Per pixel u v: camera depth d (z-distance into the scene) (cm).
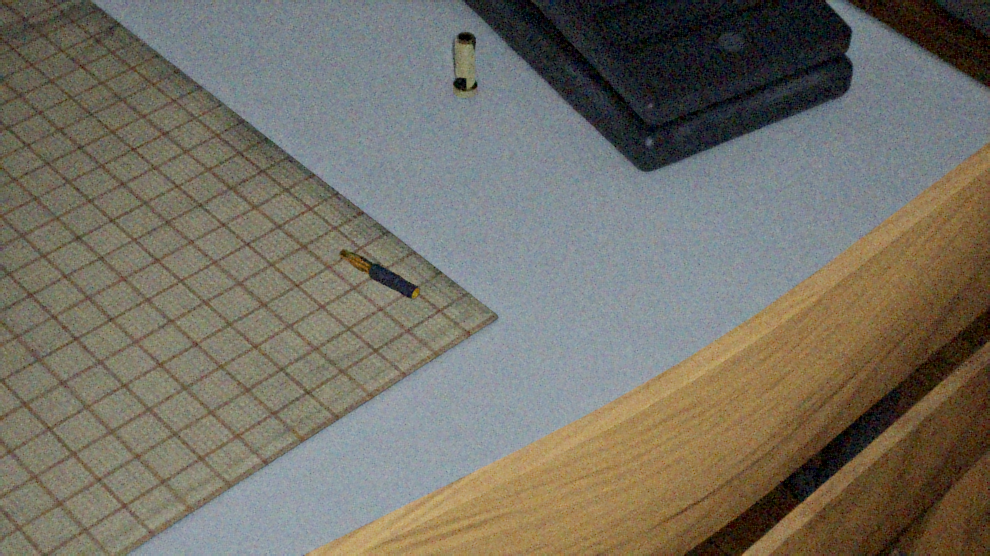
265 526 46.9
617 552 31.4
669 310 53.2
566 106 60.4
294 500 47.6
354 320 52.4
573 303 53.3
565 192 57.1
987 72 188.1
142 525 46.6
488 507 28.6
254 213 55.8
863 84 61.6
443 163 58.1
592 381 51.0
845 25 59.3
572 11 58.4
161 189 56.6
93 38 62.5
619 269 54.5
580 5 58.5
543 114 60.1
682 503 31.9
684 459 31.0
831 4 65.2
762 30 58.7
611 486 30.1
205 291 53.2
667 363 51.5
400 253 54.5
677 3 59.1
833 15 59.5
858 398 35.3
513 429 49.6
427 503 28.3
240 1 64.7
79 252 54.4
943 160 58.6
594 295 53.6
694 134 57.5
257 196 56.4
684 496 31.8
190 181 56.9
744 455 32.5
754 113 58.5
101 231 55.1
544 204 56.6
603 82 58.8
